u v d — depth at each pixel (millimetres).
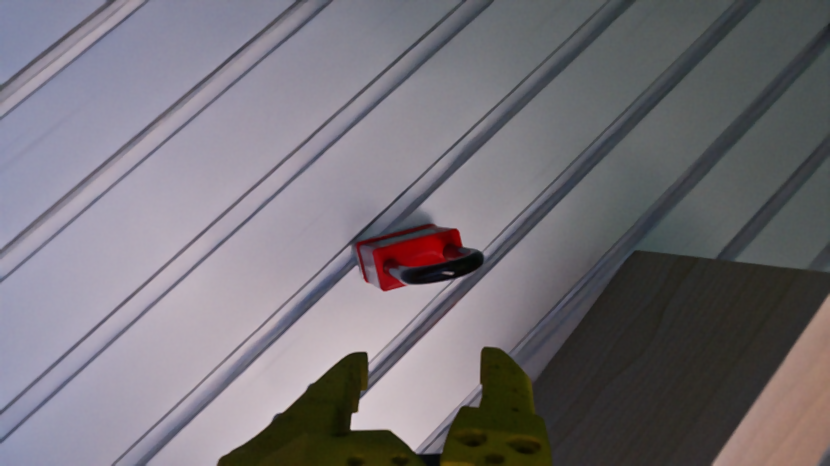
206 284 287
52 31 267
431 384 317
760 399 213
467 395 322
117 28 273
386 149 306
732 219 359
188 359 287
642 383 264
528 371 330
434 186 316
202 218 286
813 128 372
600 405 276
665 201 361
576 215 334
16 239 268
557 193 339
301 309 307
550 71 340
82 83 271
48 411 272
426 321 325
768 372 217
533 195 327
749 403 215
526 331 329
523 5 321
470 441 118
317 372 302
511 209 324
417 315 314
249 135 289
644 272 320
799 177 378
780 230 368
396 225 310
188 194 284
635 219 343
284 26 303
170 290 284
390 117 306
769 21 361
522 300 328
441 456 111
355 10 300
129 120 276
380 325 309
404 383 313
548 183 329
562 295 334
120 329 290
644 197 344
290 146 294
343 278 303
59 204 272
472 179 318
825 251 388
